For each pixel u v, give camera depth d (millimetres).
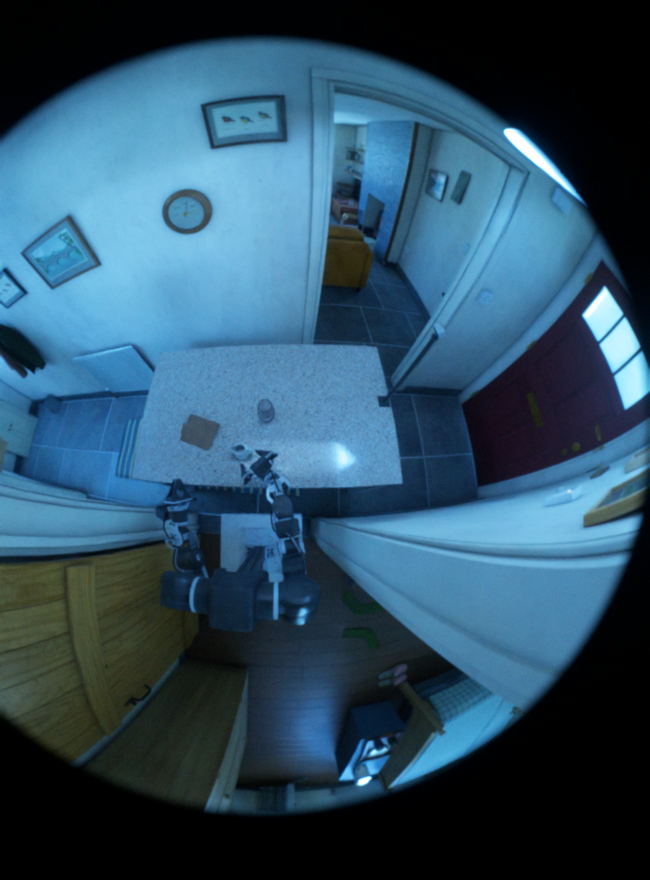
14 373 1550
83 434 2008
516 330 854
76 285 853
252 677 1088
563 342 487
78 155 222
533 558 81
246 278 963
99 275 836
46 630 252
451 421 1718
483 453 1419
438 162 780
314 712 858
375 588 367
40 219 407
